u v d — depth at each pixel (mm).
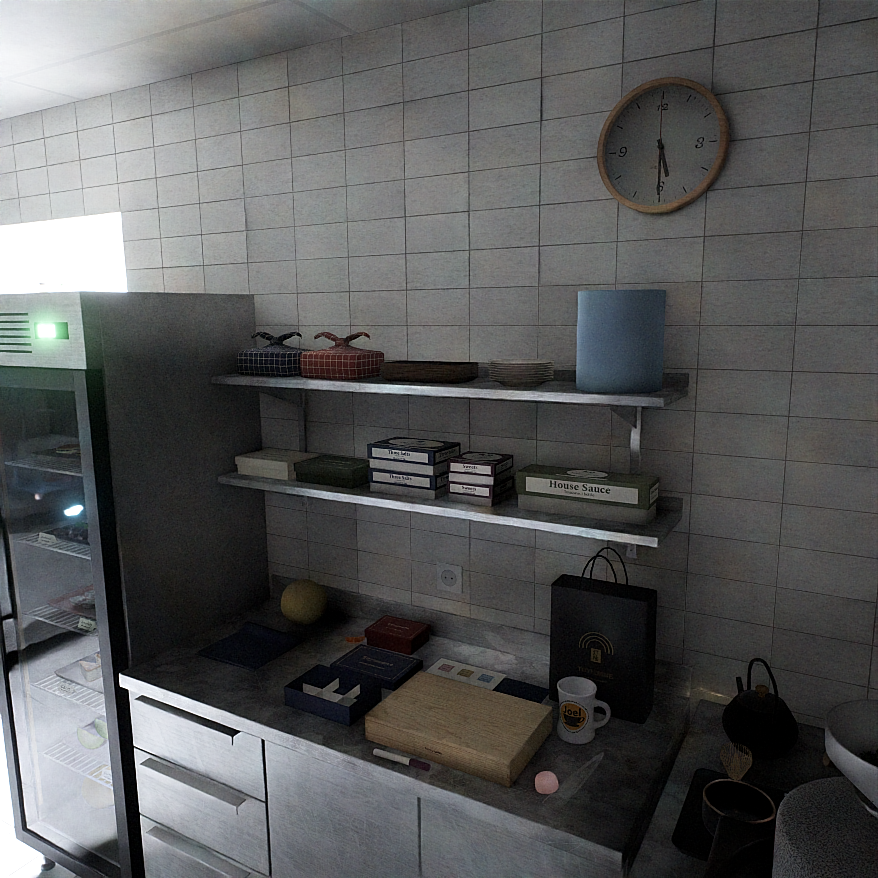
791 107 1530
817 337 1571
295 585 2238
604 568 1895
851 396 1556
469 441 2037
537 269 1861
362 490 1986
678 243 1682
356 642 2131
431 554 2159
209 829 1921
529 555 1998
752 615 1728
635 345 1550
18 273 4290
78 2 1797
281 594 2473
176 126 2402
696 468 1740
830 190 1518
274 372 2067
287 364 2051
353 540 2299
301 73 2126
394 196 2035
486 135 1873
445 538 2126
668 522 1656
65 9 1837
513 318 1914
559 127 1777
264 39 2052
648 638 1680
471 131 1892
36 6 1818
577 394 1585
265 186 2256
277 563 2481
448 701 1704
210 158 2350
